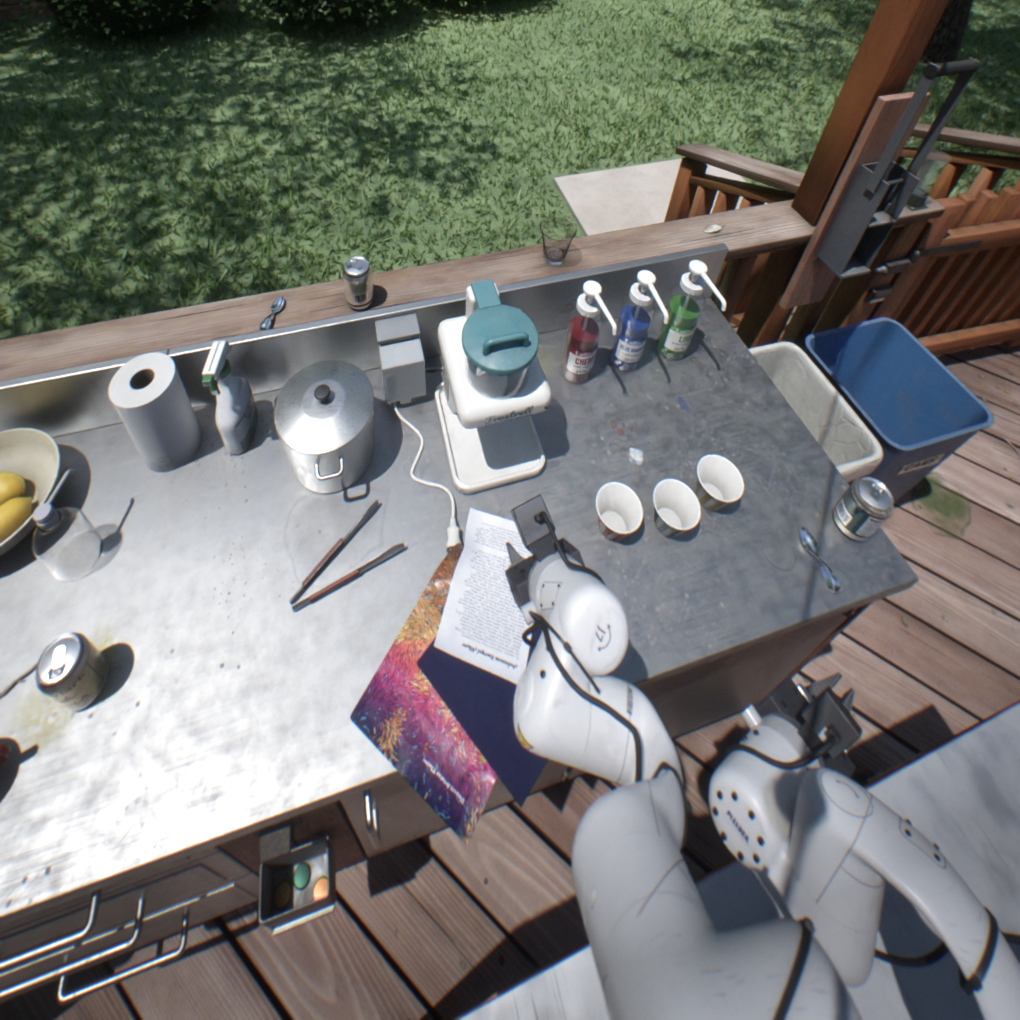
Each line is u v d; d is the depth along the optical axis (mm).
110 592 989
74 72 5378
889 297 1972
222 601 982
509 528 1053
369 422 1094
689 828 1361
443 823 1244
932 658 1625
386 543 1058
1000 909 724
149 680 898
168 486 1130
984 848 764
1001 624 1692
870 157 1440
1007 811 791
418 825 1181
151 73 5491
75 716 864
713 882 736
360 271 1300
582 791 1404
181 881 920
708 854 1329
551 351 1399
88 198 4025
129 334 1286
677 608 988
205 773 819
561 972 680
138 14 5710
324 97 5225
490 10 6935
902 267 1835
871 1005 667
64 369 1132
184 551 1041
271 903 989
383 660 924
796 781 626
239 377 1174
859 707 1539
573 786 1411
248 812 791
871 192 1426
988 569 1806
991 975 466
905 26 1297
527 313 1381
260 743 845
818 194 1590
